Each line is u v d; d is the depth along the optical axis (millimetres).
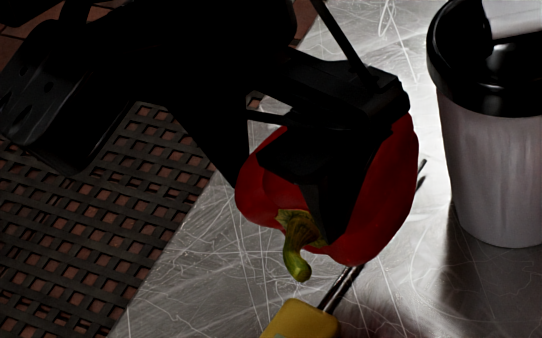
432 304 521
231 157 463
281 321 511
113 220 1832
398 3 696
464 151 487
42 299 1728
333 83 350
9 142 2030
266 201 444
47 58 339
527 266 526
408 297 526
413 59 653
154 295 560
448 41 452
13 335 1686
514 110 440
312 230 440
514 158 472
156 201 1837
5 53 2250
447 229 552
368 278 540
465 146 483
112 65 330
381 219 438
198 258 572
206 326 538
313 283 544
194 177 1862
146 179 1881
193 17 352
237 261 565
